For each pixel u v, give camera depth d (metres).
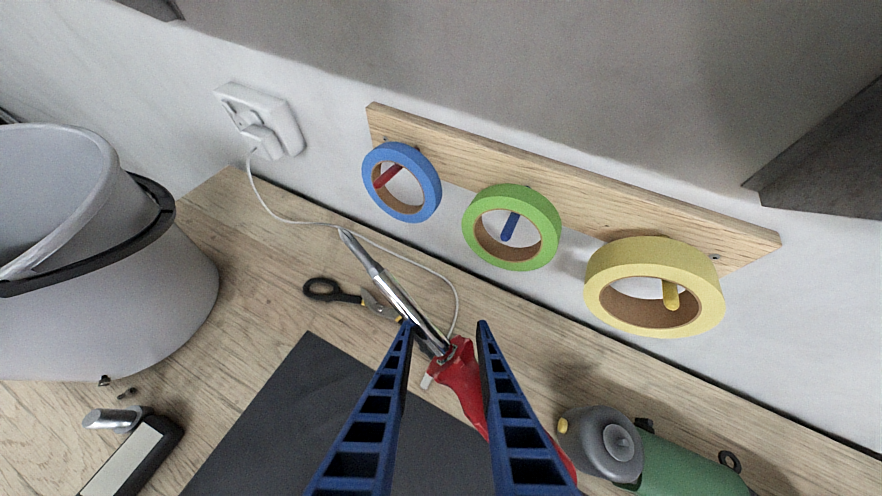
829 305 0.263
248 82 0.420
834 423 0.381
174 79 0.515
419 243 0.549
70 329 0.280
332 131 0.414
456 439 0.360
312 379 0.395
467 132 0.303
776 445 0.369
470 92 0.271
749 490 0.295
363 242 0.534
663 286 0.230
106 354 0.328
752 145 0.202
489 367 0.127
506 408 0.115
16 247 0.377
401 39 0.263
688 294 0.259
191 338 0.422
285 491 0.326
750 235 0.233
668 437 0.370
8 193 0.355
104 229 0.280
